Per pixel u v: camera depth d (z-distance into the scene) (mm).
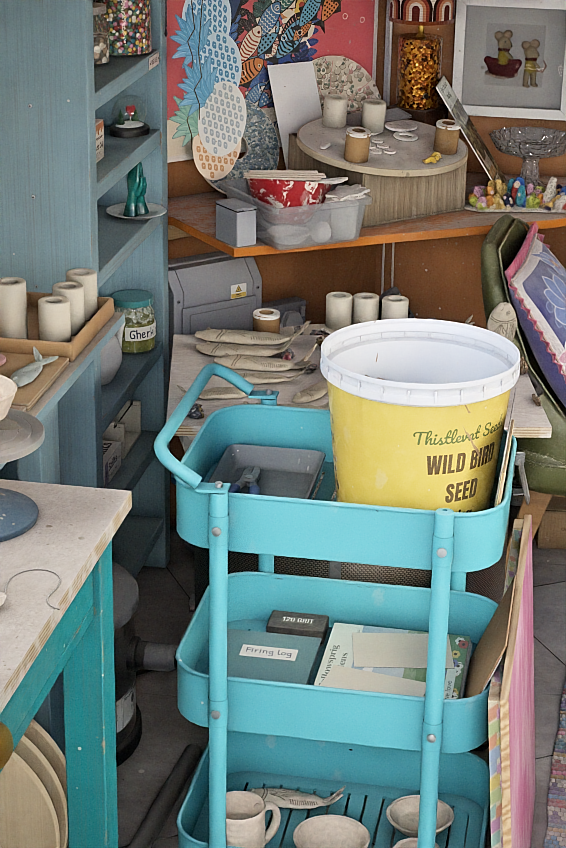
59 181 3034
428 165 3558
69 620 2139
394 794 2861
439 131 3612
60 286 2797
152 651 2969
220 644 2430
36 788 2538
